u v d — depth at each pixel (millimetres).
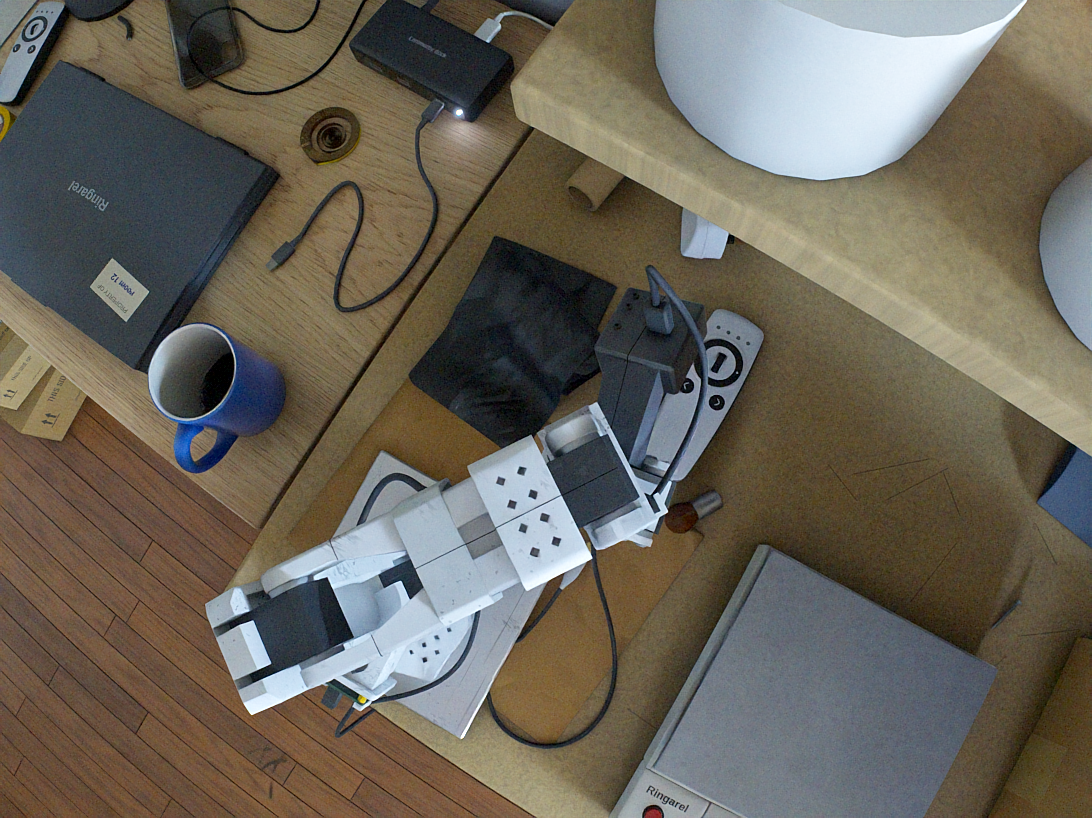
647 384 333
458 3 677
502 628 514
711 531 531
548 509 270
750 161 185
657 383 335
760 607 480
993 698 494
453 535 277
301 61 675
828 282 194
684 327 336
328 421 607
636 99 193
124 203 625
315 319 621
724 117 175
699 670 485
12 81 677
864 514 526
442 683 509
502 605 517
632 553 530
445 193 637
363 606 366
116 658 1319
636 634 519
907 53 131
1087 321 166
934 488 527
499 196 591
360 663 272
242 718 1286
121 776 1272
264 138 660
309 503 551
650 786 470
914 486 528
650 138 191
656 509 330
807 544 525
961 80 152
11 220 632
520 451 275
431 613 275
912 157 186
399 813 1240
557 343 526
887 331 552
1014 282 178
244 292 630
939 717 458
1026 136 186
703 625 518
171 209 620
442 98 628
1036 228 180
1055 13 193
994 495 523
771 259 568
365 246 632
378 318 618
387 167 646
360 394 565
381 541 281
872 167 182
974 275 179
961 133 187
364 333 616
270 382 574
